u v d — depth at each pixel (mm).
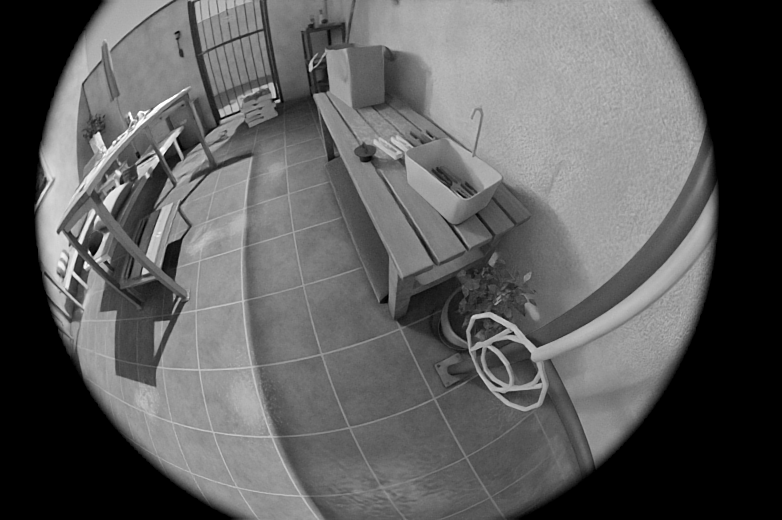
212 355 590
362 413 501
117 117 1246
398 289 538
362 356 655
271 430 413
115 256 858
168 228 821
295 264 927
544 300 508
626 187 222
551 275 477
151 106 1569
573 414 111
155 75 1352
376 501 206
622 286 90
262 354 636
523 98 430
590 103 255
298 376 590
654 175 145
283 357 638
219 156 1689
